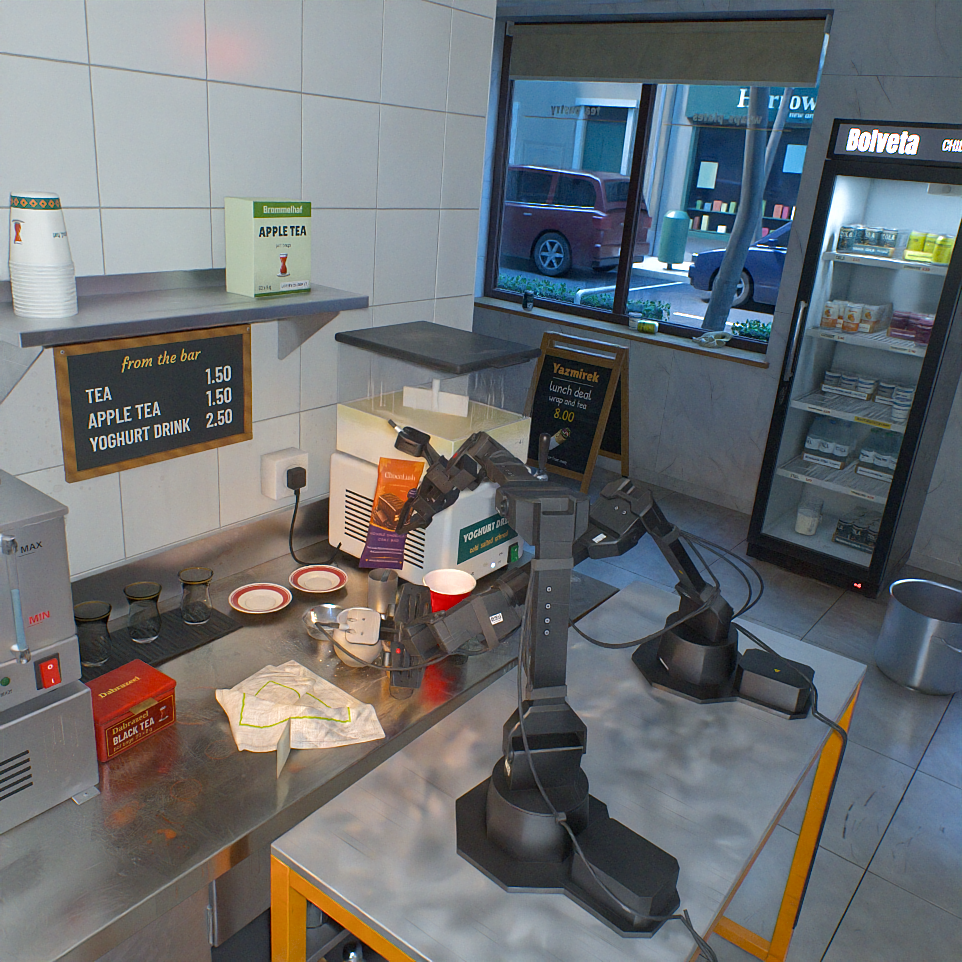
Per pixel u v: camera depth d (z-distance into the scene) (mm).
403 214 1852
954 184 3232
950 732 2970
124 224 1373
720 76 4446
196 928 1105
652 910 987
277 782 1188
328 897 1026
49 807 1107
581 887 1031
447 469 1365
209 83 1419
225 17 1409
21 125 1215
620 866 1011
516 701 1391
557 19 4886
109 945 967
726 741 1337
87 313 1227
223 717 1310
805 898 2235
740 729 1369
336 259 1739
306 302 1449
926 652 3110
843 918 2184
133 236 1390
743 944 1858
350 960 1735
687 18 4487
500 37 5161
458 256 2032
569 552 1037
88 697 1107
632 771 1254
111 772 1181
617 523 1264
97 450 1431
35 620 1030
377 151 1745
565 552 1036
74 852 1048
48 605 1038
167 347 1480
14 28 1175
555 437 4764
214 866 1067
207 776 1188
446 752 1260
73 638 1078
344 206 1717
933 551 4179
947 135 3209
